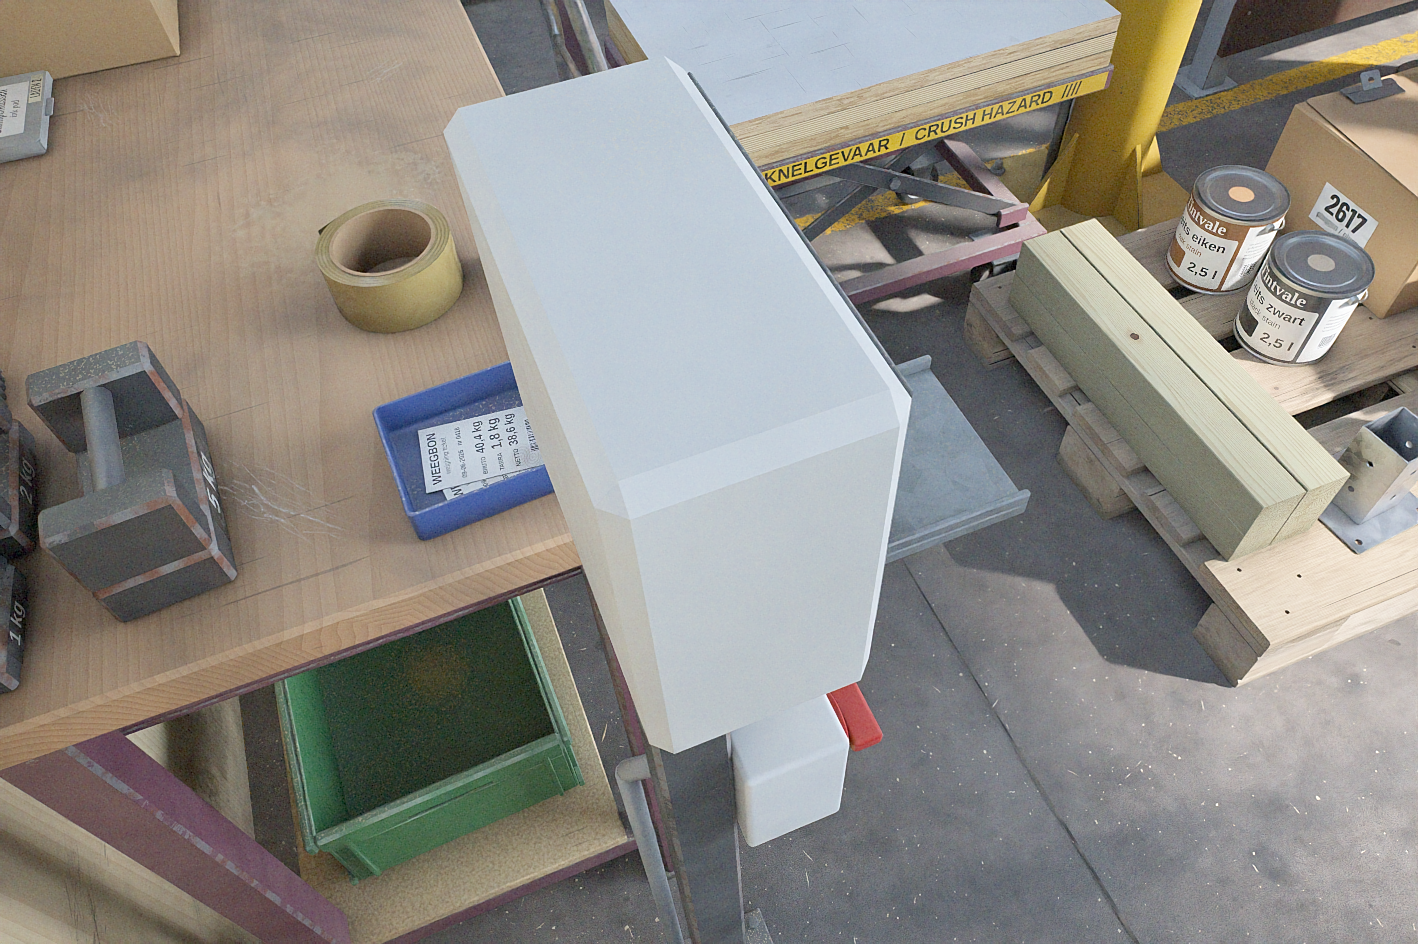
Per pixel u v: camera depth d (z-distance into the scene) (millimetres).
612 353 315
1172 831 1433
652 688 377
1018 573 1691
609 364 313
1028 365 1811
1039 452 1839
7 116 991
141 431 710
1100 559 1700
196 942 1191
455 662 1407
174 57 1076
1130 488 1639
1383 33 2572
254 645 654
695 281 333
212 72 1056
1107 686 1565
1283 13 2340
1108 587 1668
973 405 1912
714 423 297
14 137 970
